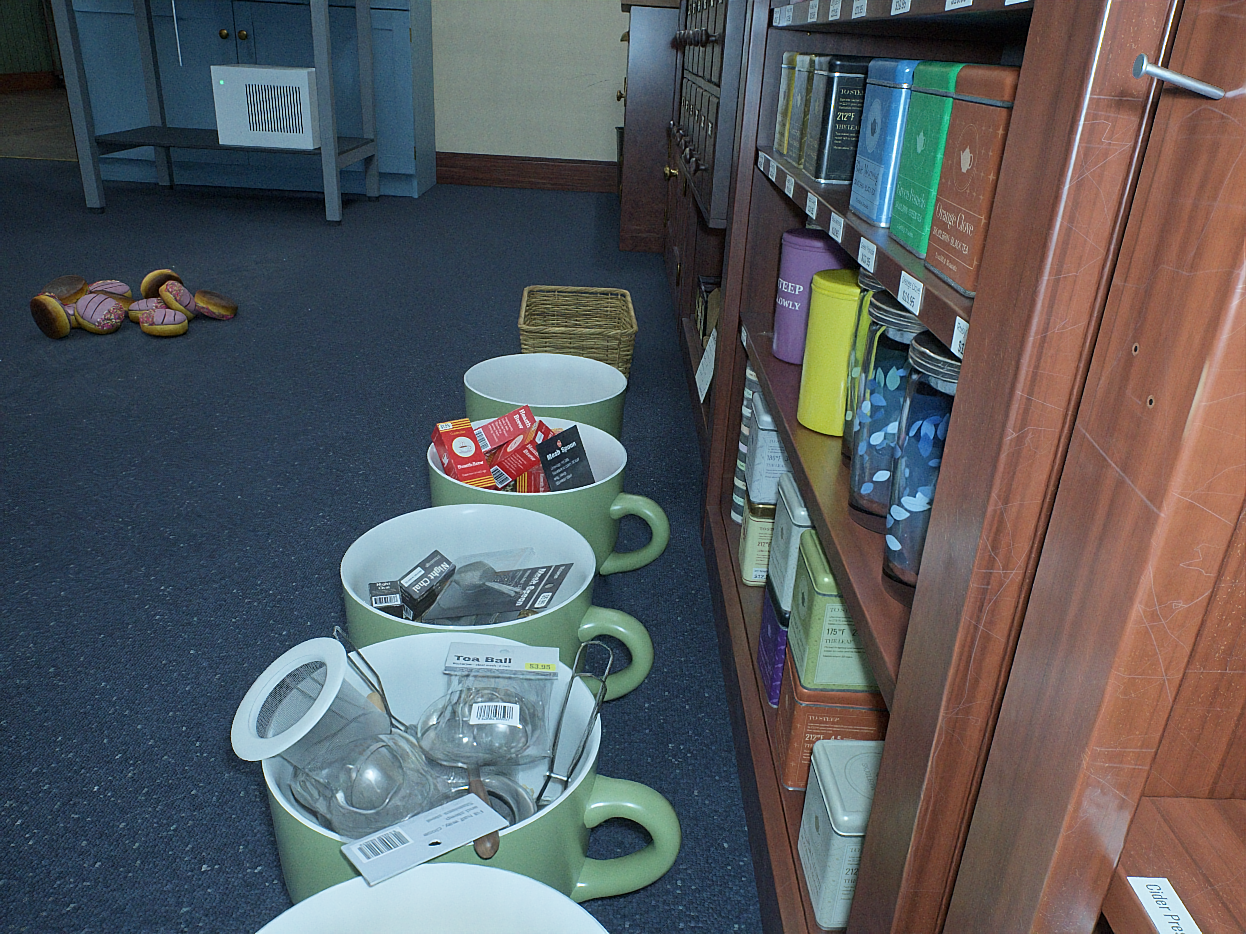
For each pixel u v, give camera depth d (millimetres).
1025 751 305
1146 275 248
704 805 867
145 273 2508
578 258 2970
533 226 3422
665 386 1913
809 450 804
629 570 1123
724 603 1062
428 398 1778
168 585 1150
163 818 818
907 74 602
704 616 1153
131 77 3645
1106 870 284
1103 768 268
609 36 4011
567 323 2106
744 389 1256
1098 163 295
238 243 2900
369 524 1318
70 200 3390
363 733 650
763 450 1024
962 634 365
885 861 442
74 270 2496
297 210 3454
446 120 4139
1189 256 230
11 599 1105
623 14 3977
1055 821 283
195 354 1935
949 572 378
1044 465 336
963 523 366
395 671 769
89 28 3575
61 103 6721
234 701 962
